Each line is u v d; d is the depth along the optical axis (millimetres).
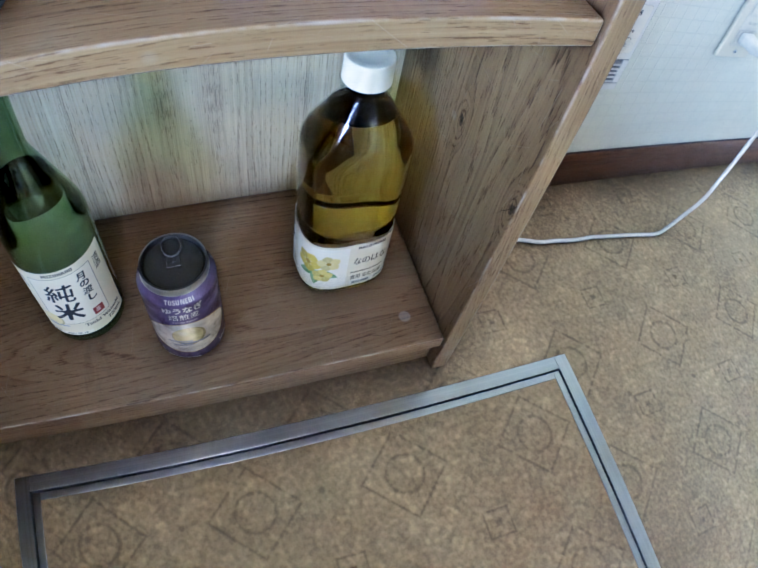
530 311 689
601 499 569
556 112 332
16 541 457
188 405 553
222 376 515
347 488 542
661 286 745
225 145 564
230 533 501
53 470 502
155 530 490
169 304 428
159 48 215
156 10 221
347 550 509
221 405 569
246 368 523
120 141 514
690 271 770
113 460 519
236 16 224
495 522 543
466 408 607
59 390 481
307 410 580
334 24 233
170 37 213
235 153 578
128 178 557
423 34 251
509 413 611
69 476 501
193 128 532
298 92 536
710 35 639
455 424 595
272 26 225
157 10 221
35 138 474
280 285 578
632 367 666
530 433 601
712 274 774
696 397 655
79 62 207
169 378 506
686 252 789
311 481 541
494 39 265
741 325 730
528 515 550
